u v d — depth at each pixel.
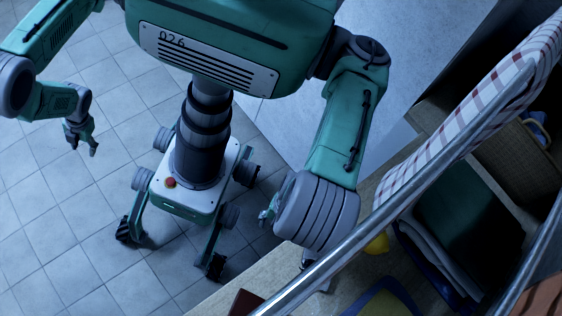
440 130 0.440
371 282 0.832
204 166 1.240
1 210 1.480
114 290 1.486
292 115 1.660
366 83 0.684
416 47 1.043
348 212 0.527
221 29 0.709
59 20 0.601
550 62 0.309
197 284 1.587
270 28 0.677
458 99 1.174
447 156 0.208
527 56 0.301
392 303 0.741
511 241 0.845
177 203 1.317
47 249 1.477
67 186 1.625
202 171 1.268
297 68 0.748
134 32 0.781
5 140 1.627
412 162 0.507
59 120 1.753
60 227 1.537
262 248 1.728
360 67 0.711
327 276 0.162
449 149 0.211
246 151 1.602
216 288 1.599
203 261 1.502
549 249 0.838
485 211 0.860
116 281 1.505
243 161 1.507
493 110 0.238
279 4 0.683
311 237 0.530
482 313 0.857
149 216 1.667
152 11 0.714
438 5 0.921
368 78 0.702
